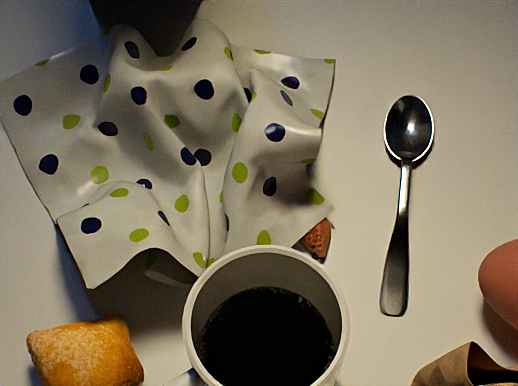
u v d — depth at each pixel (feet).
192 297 2.107
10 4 2.662
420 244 2.464
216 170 2.510
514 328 2.402
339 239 2.468
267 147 2.334
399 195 2.453
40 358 2.285
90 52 2.552
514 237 2.468
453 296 2.425
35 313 2.417
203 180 2.429
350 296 2.426
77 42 2.628
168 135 2.414
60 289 2.434
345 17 2.647
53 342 2.281
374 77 2.596
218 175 2.507
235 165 2.354
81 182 2.507
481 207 2.491
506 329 2.401
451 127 2.554
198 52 2.475
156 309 2.419
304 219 2.436
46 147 2.513
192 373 2.101
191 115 2.444
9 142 2.546
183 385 2.093
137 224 2.307
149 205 2.369
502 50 2.617
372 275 2.441
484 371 2.237
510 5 2.655
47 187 2.498
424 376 2.266
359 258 2.454
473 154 2.532
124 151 2.513
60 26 2.642
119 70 2.443
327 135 2.549
